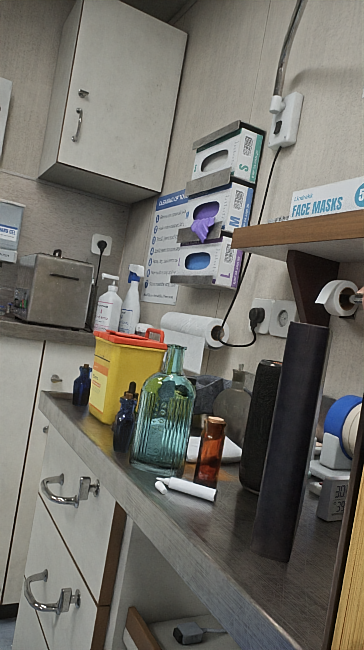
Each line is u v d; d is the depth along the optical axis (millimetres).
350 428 724
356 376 927
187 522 495
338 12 1119
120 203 2103
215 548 448
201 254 1399
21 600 999
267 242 945
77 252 2042
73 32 1720
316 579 423
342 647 316
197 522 500
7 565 1452
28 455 1441
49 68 1926
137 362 844
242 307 1287
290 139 1176
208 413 909
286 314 1125
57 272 1549
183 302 1581
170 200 1774
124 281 2074
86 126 1695
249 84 1414
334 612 317
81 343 1453
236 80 1483
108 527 663
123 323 1788
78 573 737
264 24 1389
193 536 438
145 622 669
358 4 1065
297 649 307
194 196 1449
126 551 650
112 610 662
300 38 1231
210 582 396
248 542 473
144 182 1810
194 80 1746
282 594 389
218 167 1384
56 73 1901
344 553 317
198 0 1814
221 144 1351
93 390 893
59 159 1664
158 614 677
